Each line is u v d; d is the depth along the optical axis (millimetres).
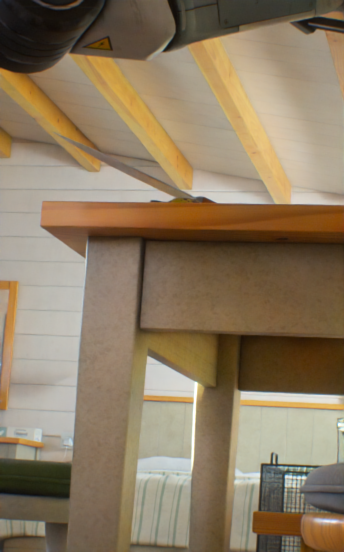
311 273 1309
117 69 5673
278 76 5299
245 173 7123
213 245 1336
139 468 6562
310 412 6853
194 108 6064
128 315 1329
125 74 5775
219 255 1333
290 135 6142
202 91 5760
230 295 1322
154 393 7094
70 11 995
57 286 7336
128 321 1328
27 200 7473
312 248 1313
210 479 1894
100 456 1309
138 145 7053
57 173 7465
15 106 6829
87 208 1318
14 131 7418
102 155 1448
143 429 7028
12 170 7529
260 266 1321
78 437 1317
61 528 1578
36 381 7253
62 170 7462
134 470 1343
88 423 1317
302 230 1267
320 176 6797
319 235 1280
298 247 1317
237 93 5415
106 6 1025
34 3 983
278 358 1933
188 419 6986
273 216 1275
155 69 5598
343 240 1295
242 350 1947
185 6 1059
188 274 1336
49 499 1520
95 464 1308
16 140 7560
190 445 6956
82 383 1326
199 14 1074
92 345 1331
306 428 6841
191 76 5580
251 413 6919
